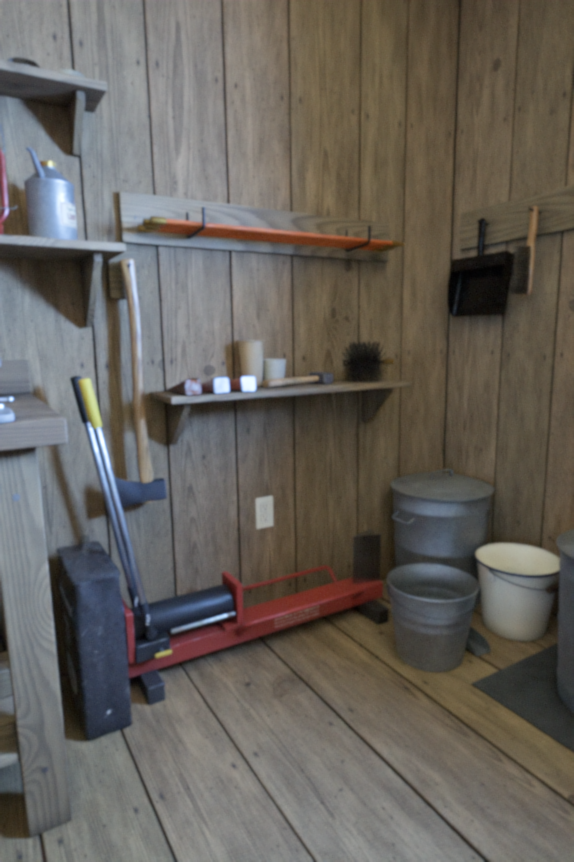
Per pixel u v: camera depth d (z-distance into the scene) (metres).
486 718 1.485
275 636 1.909
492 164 2.061
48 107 1.464
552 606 2.032
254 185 1.791
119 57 1.534
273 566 2.044
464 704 1.543
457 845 1.116
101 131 1.537
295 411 1.997
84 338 1.593
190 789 1.264
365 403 2.125
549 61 1.832
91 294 1.483
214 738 1.424
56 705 1.132
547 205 1.868
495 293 2.062
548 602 1.830
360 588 1.912
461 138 2.171
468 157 2.151
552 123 1.844
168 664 1.648
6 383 1.478
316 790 1.256
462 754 1.358
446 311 2.307
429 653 1.673
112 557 1.729
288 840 1.132
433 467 2.401
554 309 1.907
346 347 1.994
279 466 1.995
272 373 1.836
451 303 2.213
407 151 2.086
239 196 1.771
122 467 1.703
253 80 1.739
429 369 2.304
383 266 2.106
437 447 2.396
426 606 1.628
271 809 1.208
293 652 1.811
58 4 1.442
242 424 1.895
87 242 1.339
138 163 1.599
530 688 1.599
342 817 1.184
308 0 1.795
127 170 1.587
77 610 1.352
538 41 1.858
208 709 1.537
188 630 1.734
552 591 1.771
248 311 1.845
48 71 1.315
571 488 1.919
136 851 1.113
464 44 2.114
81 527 1.666
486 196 2.098
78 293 1.568
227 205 1.734
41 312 1.526
